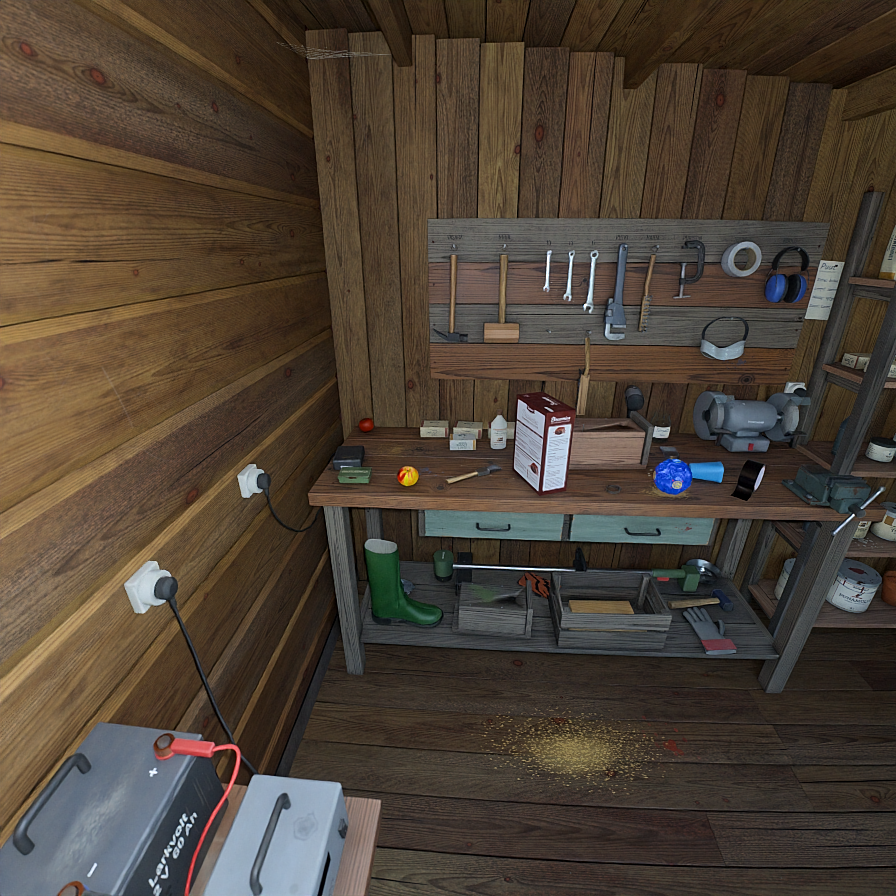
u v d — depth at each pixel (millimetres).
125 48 703
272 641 1346
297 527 1527
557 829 1321
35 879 480
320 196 1636
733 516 1366
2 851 502
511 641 1748
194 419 946
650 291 1666
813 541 1727
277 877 548
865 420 1515
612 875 1209
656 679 1803
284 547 1423
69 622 651
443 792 1425
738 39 1209
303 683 1600
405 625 1829
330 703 1723
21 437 568
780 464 1613
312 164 1562
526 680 1814
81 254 651
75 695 652
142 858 523
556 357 1794
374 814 722
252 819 610
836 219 1532
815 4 989
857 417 1523
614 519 1421
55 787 544
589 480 1516
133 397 768
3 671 548
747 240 1568
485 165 1558
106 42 664
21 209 554
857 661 1841
